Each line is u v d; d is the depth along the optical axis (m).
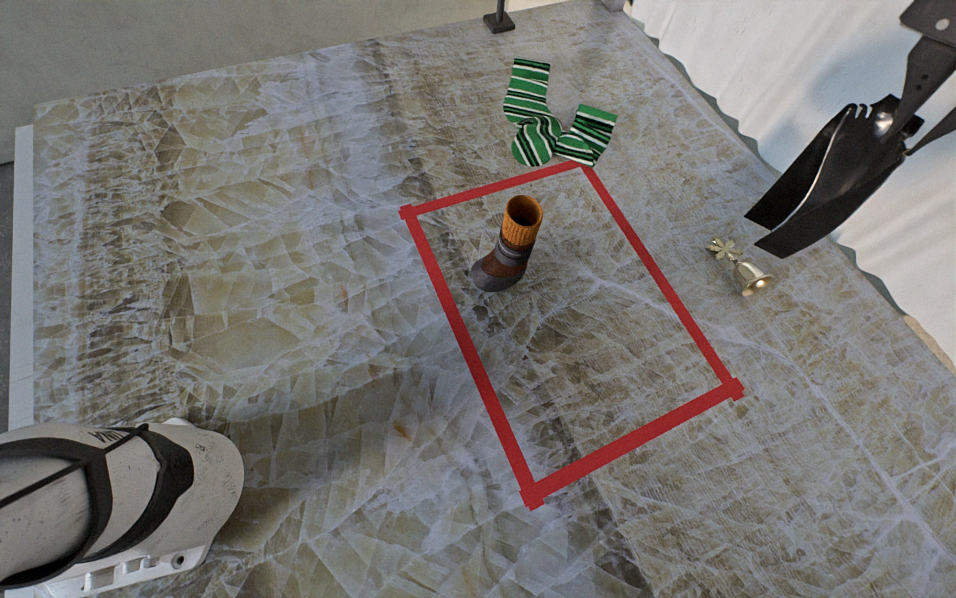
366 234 0.682
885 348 0.664
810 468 0.573
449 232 0.696
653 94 0.889
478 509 0.520
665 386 0.608
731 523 0.535
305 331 0.603
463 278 0.660
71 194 0.672
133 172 0.700
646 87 0.898
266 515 0.500
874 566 0.526
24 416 0.529
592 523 0.523
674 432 0.580
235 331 0.595
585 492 0.538
